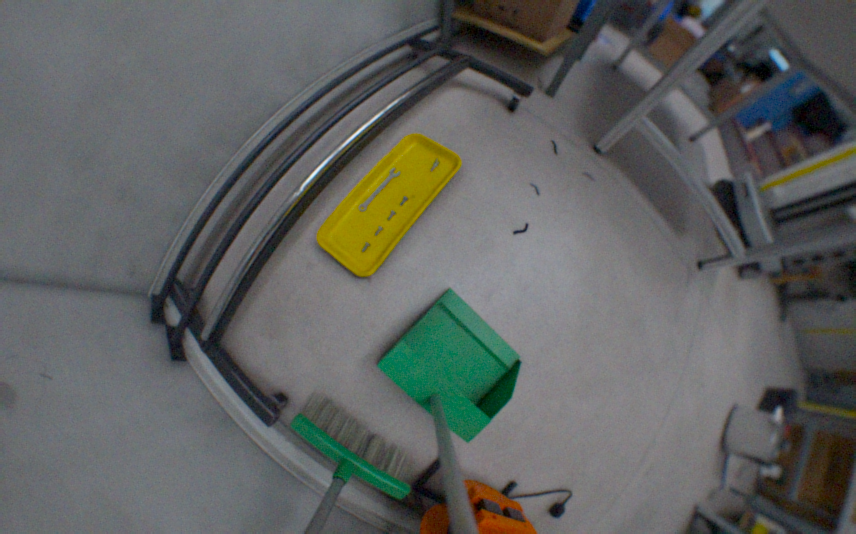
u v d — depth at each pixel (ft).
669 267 1.720
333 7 0.995
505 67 2.128
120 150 0.509
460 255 1.644
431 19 1.804
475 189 1.745
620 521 1.146
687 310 1.638
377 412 1.429
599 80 2.293
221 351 1.166
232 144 1.272
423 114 1.883
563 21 1.485
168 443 0.544
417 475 1.337
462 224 1.686
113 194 0.580
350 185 1.719
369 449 1.191
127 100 0.400
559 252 1.679
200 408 0.902
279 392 1.415
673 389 1.465
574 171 1.842
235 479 0.696
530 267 1.647
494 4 1.414
